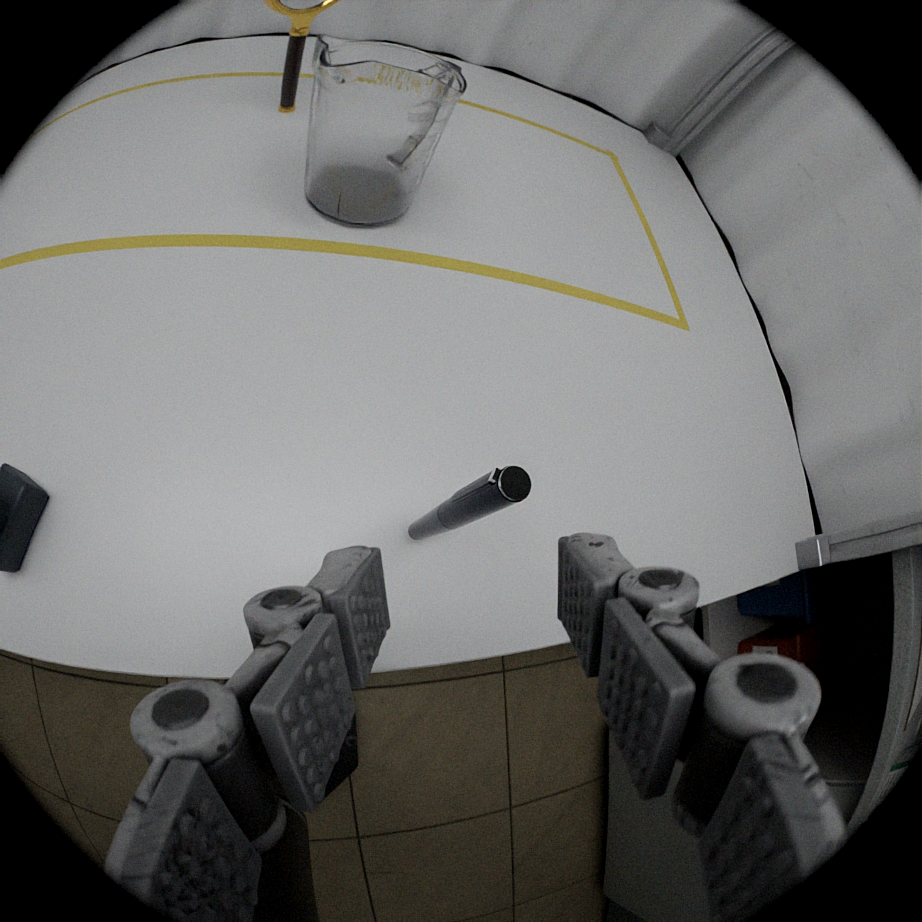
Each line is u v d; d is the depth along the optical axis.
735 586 0.369
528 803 0.935
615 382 0.376
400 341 0.308
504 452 0.313
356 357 0.292
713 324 0.481
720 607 0.800
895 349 0.343
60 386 0.208
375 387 0.291
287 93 0.314
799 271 0.472
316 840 0.737
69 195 0.231
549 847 0.906
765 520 0.415
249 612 0.065
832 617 0.697
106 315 0.231
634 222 0.484
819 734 0.566
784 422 0.492
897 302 0.324
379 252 0.325
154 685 0.726
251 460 0.249
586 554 0.085
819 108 0.313
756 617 0.840
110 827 0.520
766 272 0.524
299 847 0.340
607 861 0.834
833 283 0.423
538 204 0.418
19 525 0.160
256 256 0.285
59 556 0.185
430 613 0.263
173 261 0.260
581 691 1.080
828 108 0.294
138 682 0.711
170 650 0.200
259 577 0.232
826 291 0.436
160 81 0.297
